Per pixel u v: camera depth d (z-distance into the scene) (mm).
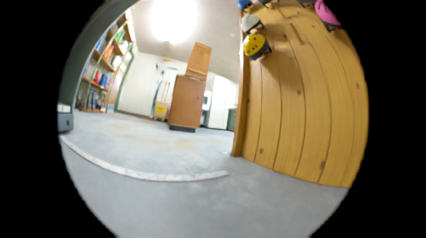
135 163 250
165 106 2545
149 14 902
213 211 139
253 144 530
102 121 534
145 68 2433
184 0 771
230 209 147
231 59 2661
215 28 1545
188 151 580
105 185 68
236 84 4312
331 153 126
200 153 585
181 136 1050
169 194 170
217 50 2337
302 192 136
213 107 3165
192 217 111
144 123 1400
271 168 377
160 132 1003
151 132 876
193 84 1533
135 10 604
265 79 521
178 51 2466
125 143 376
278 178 280
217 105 3243
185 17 1224
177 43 2092
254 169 399
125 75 1952
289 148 325
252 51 443
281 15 315
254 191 220
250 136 566
